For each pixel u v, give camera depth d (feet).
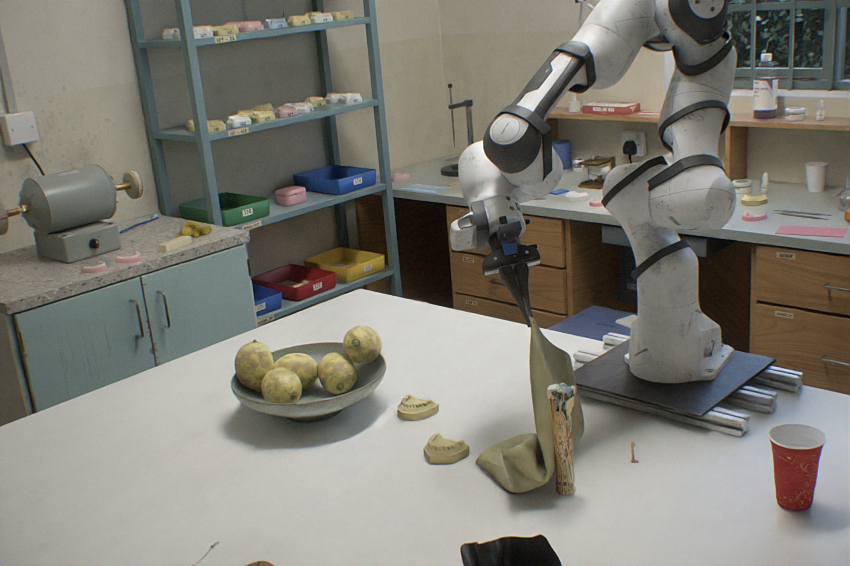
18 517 5.334
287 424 6.172
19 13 9.359
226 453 5.859
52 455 6.029
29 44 9.474
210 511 5.225
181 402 6.640
